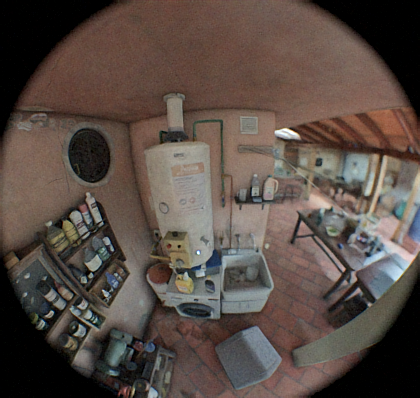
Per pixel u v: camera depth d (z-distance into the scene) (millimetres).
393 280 425
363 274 681
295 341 771
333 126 2021
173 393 369
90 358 263
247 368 355
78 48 103
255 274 1227
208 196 815
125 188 1082
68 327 269
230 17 136
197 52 280
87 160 667
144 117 956
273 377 473
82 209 554
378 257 762
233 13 123
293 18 101
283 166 6130
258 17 126
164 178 642
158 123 1033
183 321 1158
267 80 455
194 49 263
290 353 663
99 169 794
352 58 135
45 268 286
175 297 982
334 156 5581
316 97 508
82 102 376
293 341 778
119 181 995
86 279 488
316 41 146
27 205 247
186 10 111
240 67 373
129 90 450
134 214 1220
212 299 945
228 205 1308
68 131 445
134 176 1223
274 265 1925
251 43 228
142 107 719
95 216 651
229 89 593
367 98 286
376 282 532
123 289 877
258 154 1099
